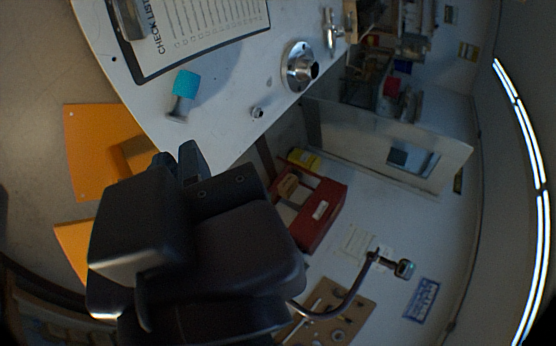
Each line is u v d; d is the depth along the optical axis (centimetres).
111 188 5.6
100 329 63.9
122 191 5.4
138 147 105.8
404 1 260.8
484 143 176.7
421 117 281.3
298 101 237.9
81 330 48.0
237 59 38.0
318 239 163.1
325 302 140.0
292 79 51.6
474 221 135.7
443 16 233.3
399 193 204.5
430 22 261.2
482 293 55.9
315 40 58.4
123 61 21.9
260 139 202.5
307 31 53.5
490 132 162.8
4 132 34.8
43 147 57.5
